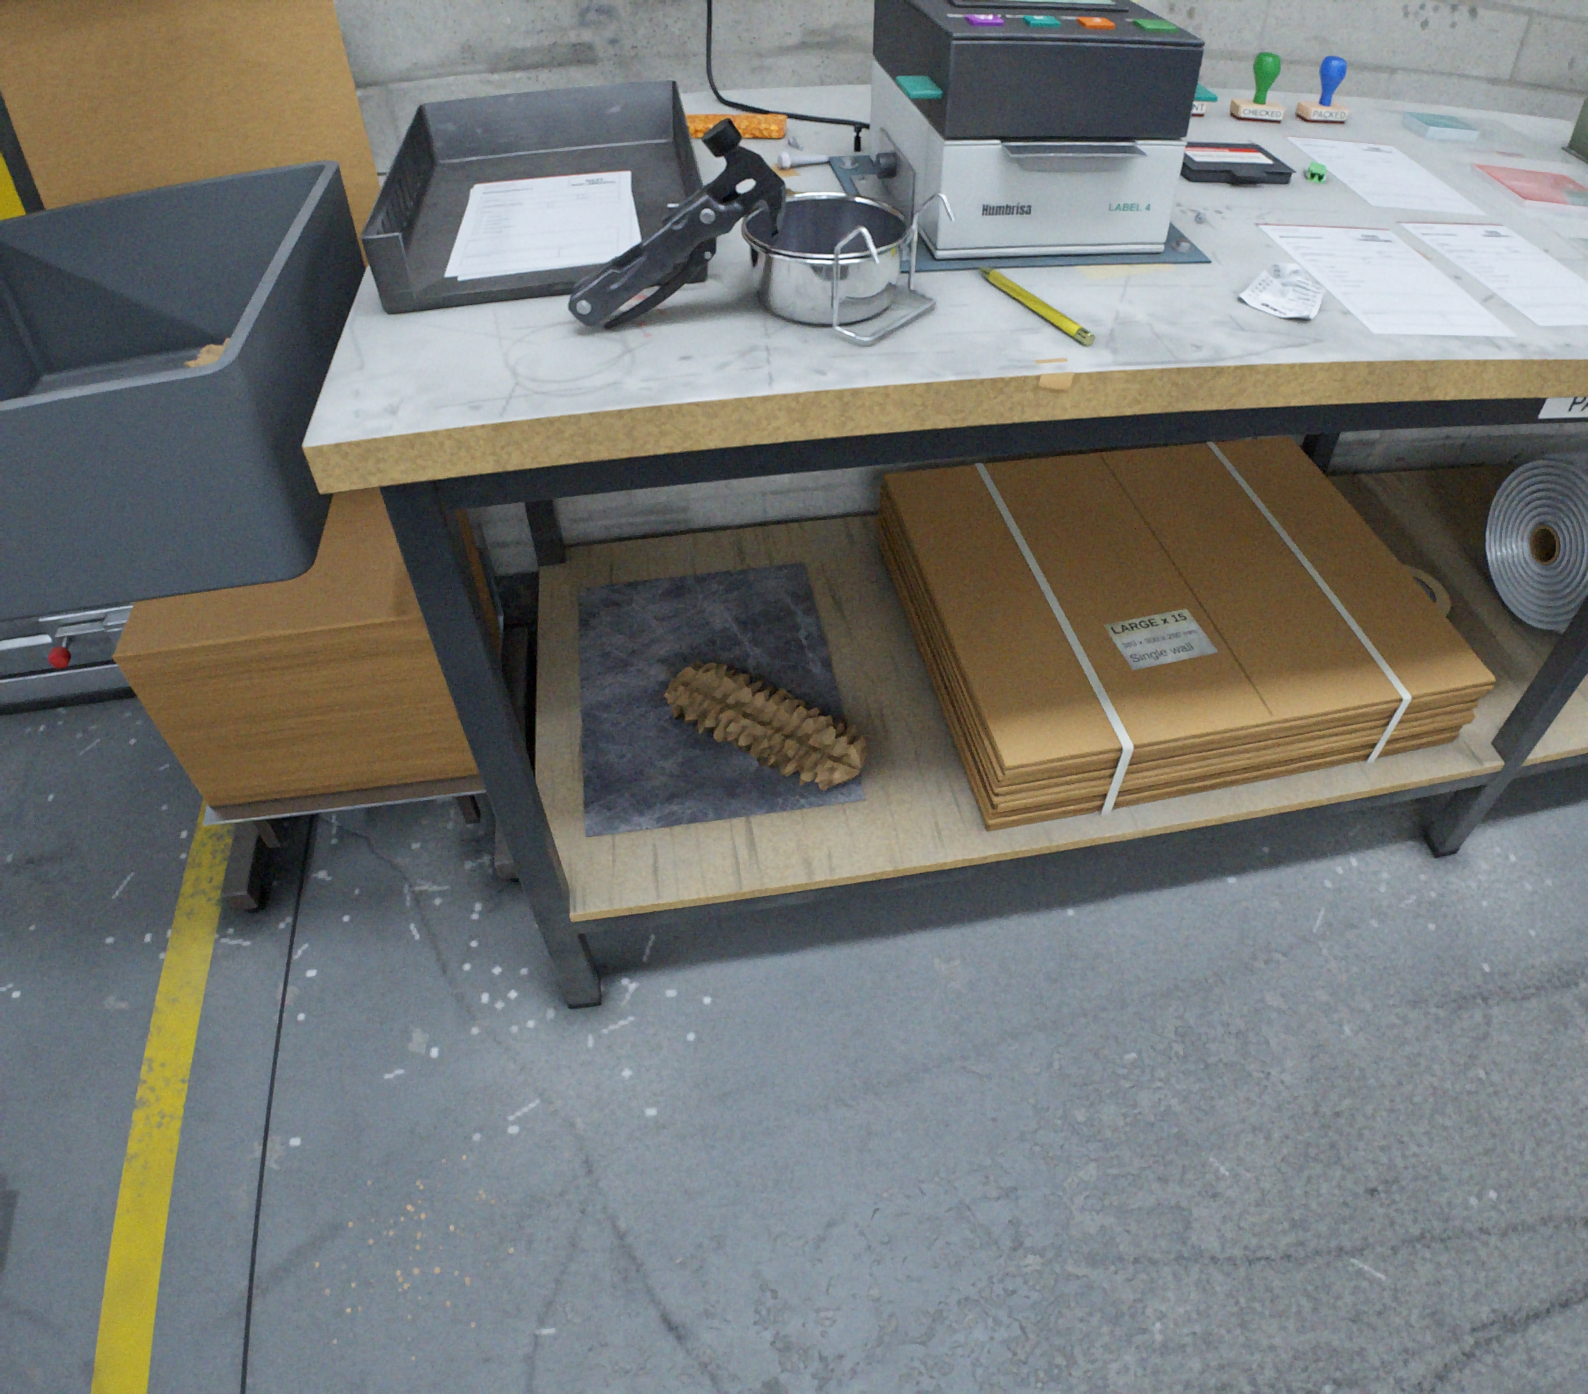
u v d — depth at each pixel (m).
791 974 1.304
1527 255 0.884
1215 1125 1.160
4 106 0.971
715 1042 1.239
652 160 0.954
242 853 1.337
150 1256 1.024
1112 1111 1.176
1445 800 1.491
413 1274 1.037
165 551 0.678
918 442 0.747
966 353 0.698
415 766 1.271
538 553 1.492
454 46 1.085
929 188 0.779
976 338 0.713
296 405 0.714
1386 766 1.256
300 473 0.713
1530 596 1.411
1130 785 1.173
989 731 1.141
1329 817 1.472
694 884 1.139
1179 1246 1.065
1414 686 1.185
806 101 1.103
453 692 0.841
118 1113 1.139
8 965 1.268
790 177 0.930
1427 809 1.480
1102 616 1.263
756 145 0.995
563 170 0.939
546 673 1.360
